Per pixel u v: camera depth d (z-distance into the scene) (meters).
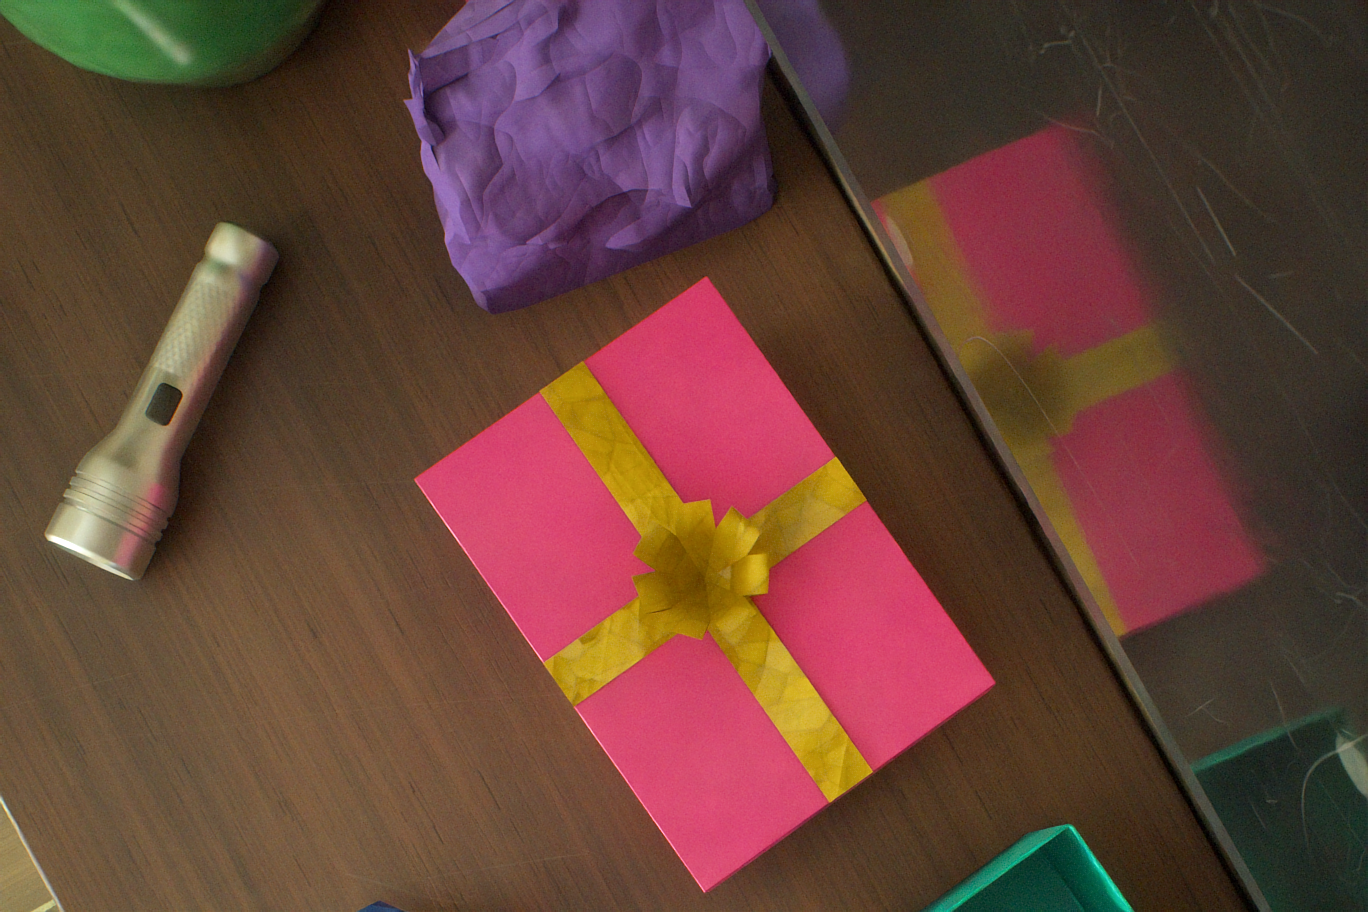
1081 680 0.860
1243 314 0.263
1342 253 0.223
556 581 0.763
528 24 0.725
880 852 0.852
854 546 0.768
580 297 0.863
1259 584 0.321
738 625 0.735
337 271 0.860
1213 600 0.352
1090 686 0.860
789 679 0.763
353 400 0.856
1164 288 0.288
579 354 0.861
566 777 0.850
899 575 0.768
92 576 0.848
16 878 1.686
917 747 0.856
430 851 0.846
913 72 0.356
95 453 0.813
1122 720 0.859
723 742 0.761
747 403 0.770
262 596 0.850
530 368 0.860
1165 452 0.332
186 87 0.862
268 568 0.851
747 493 0.768
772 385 0.771
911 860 0.853
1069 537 0.438
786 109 0.871
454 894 0.845
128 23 0.744
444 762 0.848
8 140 0.858
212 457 0.853
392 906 0.802
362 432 0.856
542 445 0.766
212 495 0.852
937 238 0.406
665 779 0.760
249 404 0.855
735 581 0.750
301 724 0.847
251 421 0.854
